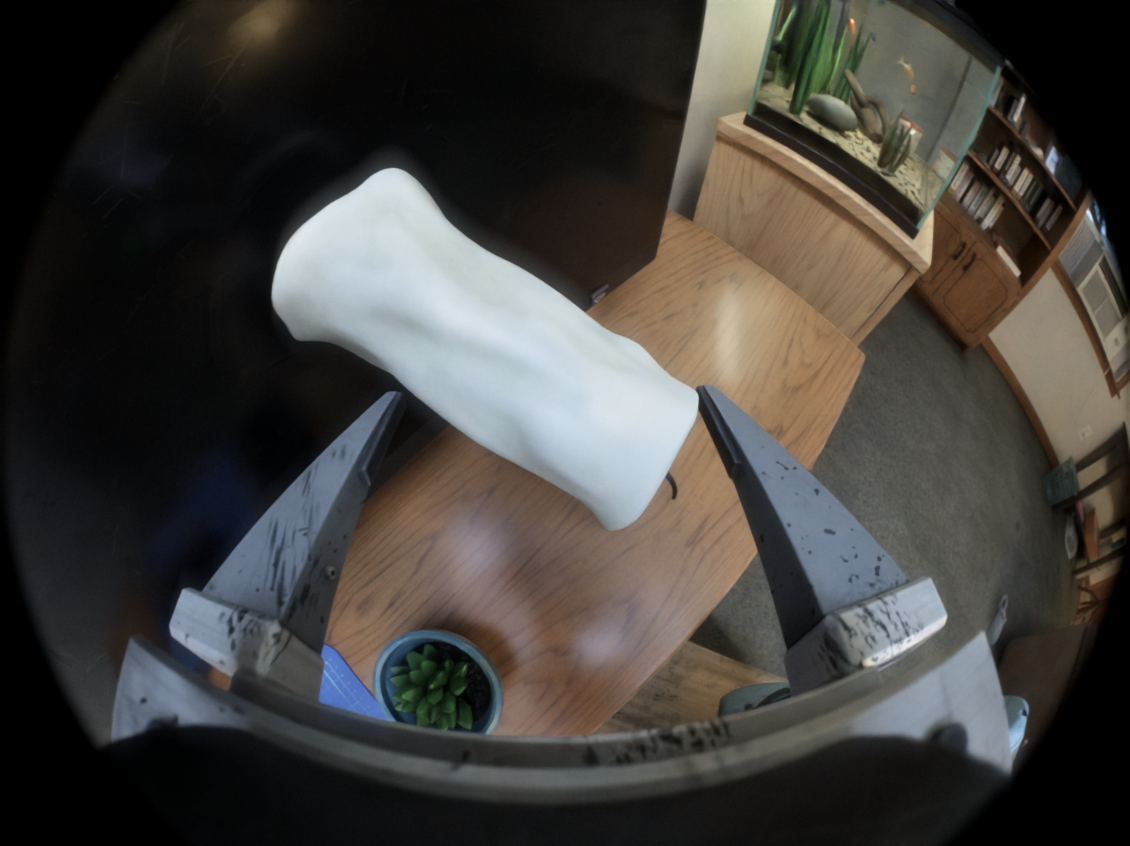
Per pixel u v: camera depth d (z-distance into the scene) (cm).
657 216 31.2
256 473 16.5
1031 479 88.3
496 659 30.2
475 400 8.8
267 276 11.1
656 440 8.7
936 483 91.6
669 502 36.0
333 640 29.9
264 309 11.9
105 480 7.4
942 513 87.2
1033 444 96.0
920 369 110.0
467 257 8.9
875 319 49.4
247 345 12.1
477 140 13.9
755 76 52.1
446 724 20.8
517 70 11.9
